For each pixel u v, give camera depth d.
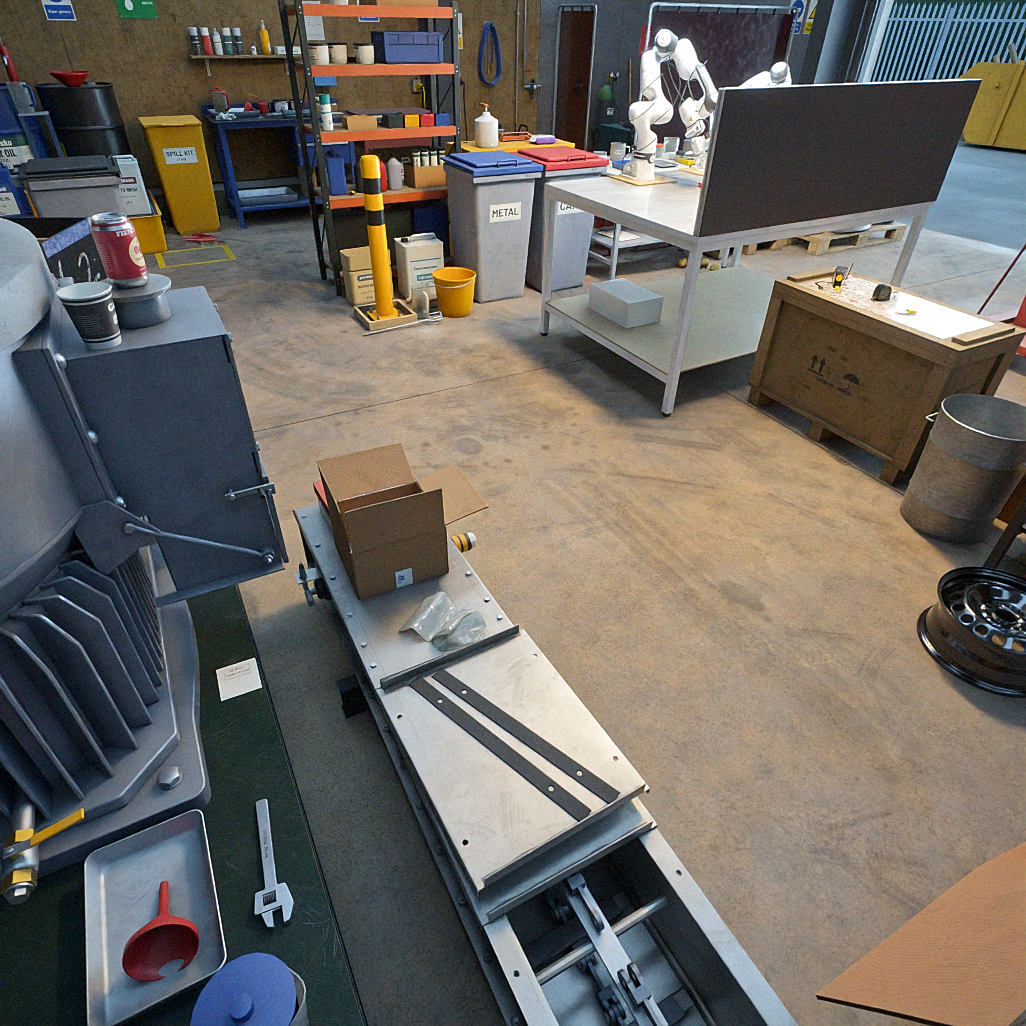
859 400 3.029
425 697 1.492
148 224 5.515
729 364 4.006
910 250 3.719
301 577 1.978
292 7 4.018
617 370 3.913
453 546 2.006
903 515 2.782
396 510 1.707
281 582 2.414
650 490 2.921
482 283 4.687
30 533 1.032
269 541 1.445
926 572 2.512
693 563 2.533
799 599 2.384
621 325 3.851
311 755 1.854
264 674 2.062
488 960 1.317
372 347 4.130
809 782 1.810
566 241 4.811
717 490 2.929
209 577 1.422
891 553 2.599
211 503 1.330
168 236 6.089
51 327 1.077
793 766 1.849
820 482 2.992
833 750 1.891
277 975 0.896
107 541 1.201
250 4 5.936
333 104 6.470
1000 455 2.389
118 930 1.117
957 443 2.462
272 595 2.360
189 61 5.951
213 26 5.898
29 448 1.018
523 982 1.108
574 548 2.594
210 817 1.280
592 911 1.211
